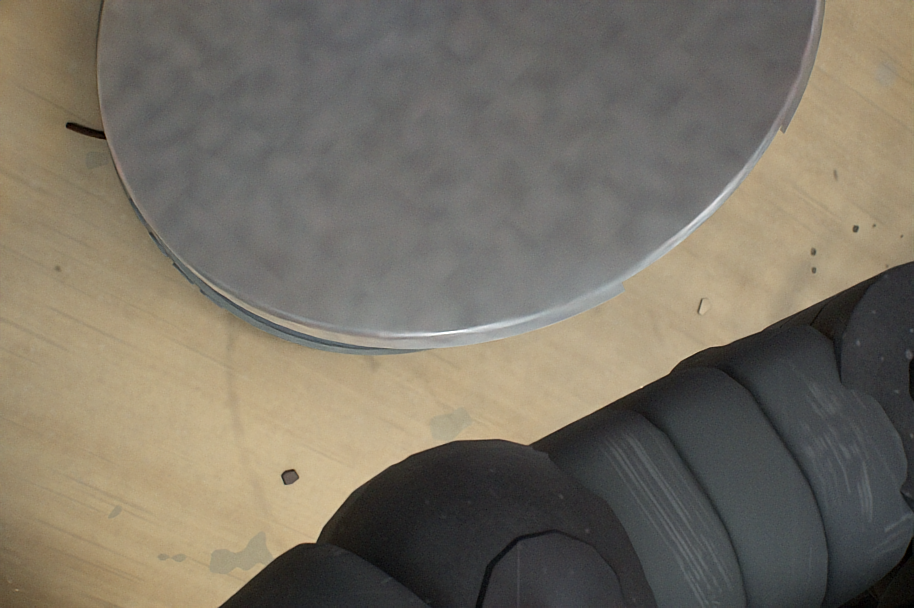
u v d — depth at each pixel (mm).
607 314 475
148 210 355
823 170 488
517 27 349
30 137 400
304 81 355
